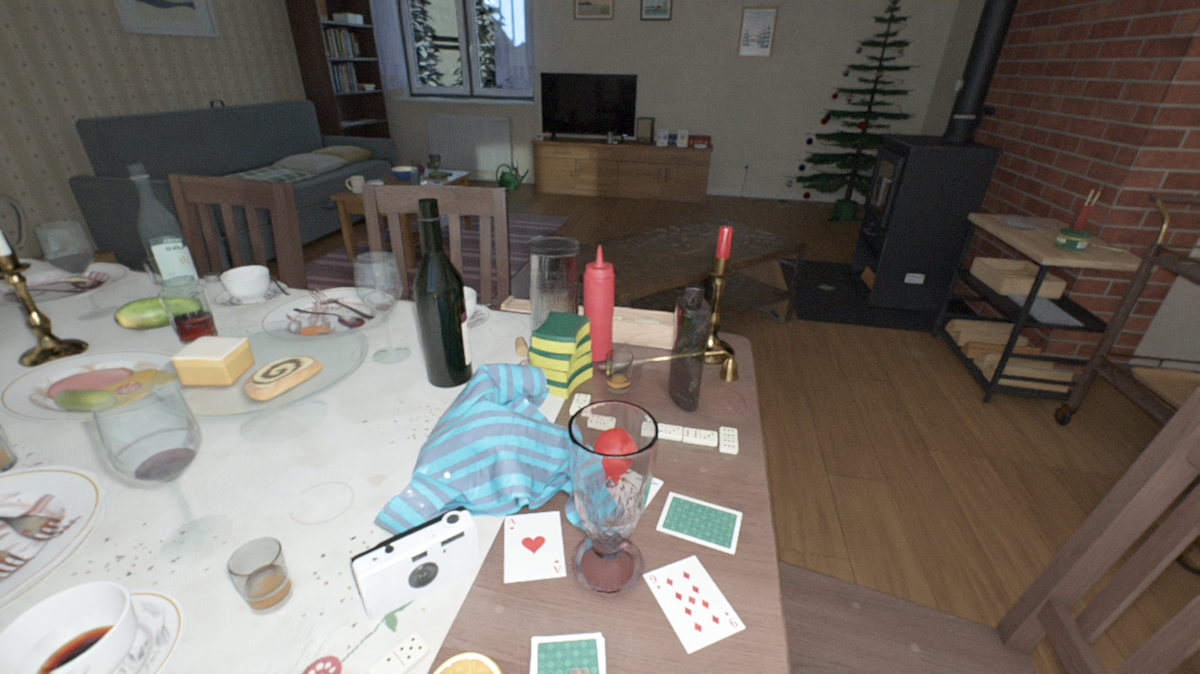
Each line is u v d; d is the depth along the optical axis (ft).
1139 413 6.983
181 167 11.267
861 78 14.276
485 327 3.423
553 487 2.149
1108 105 7.070
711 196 17.980
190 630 1.590
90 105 10.265
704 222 9.626
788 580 2.927
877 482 5.740
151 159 10.649
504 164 18.058
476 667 1.350
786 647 1.584
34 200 9.568
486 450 2.063
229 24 12.975
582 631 1.614
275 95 14.571
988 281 7.641
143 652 1.506
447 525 1.695
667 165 16.699
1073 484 5.764
